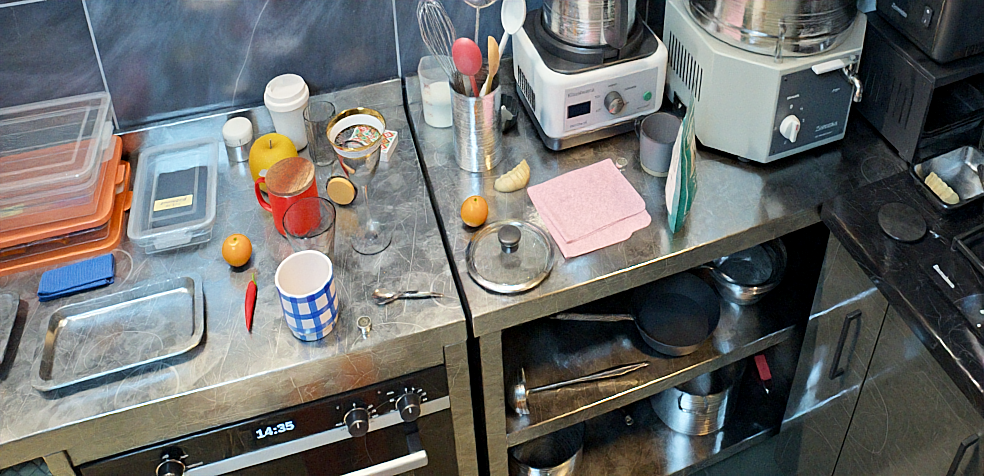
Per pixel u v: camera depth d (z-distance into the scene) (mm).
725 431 1827
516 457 1735
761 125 1533
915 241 1394
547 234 1380
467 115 1464
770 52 1499
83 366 1071
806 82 1515
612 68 1543
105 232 1286
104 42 1370
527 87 1607
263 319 1185
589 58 1526
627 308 1695
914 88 1561
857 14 1662
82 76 1375
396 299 1247
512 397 1426
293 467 1211
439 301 1252
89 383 1050
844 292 1509
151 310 1171
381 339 1179
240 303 1206
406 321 1212
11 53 1300
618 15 1458
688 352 1588
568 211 1435
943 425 1266
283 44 1532
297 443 1191
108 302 1162
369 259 1314
